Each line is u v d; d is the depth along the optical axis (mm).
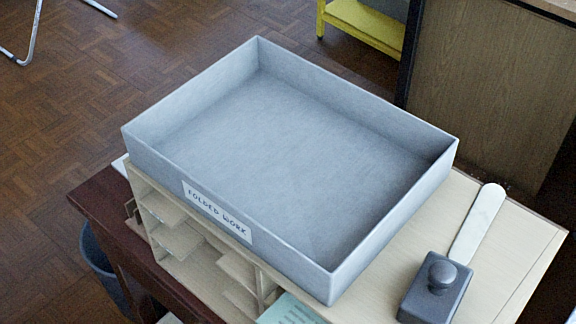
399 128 768
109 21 2602
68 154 2080
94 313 1674
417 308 603
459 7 1694
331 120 824
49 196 1956
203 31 2545
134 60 2421
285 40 2496
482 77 1783
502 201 727
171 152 788
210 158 780
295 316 707
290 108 841
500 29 1646
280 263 651
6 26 2587
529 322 1639
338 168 765
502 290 651
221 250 878
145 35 2531
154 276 972
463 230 698
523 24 1590
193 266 953
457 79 1853
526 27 1589
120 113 2214
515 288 652
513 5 1577
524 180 1908
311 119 826
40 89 2310
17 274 1761
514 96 1745
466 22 1708
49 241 1838
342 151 785
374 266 673
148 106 2238
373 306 640
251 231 652
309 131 810
